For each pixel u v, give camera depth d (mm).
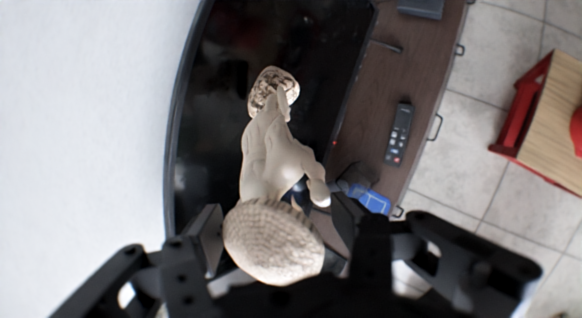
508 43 879
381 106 594
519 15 840
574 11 685
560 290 683
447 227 72
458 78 999
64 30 123
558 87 454
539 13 787
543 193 800
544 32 785
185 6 312
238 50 252
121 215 299
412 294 1065
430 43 535
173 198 228
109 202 270
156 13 266
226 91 260
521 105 749
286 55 333
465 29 974
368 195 604
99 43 191
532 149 494
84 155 210
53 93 135
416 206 1083
